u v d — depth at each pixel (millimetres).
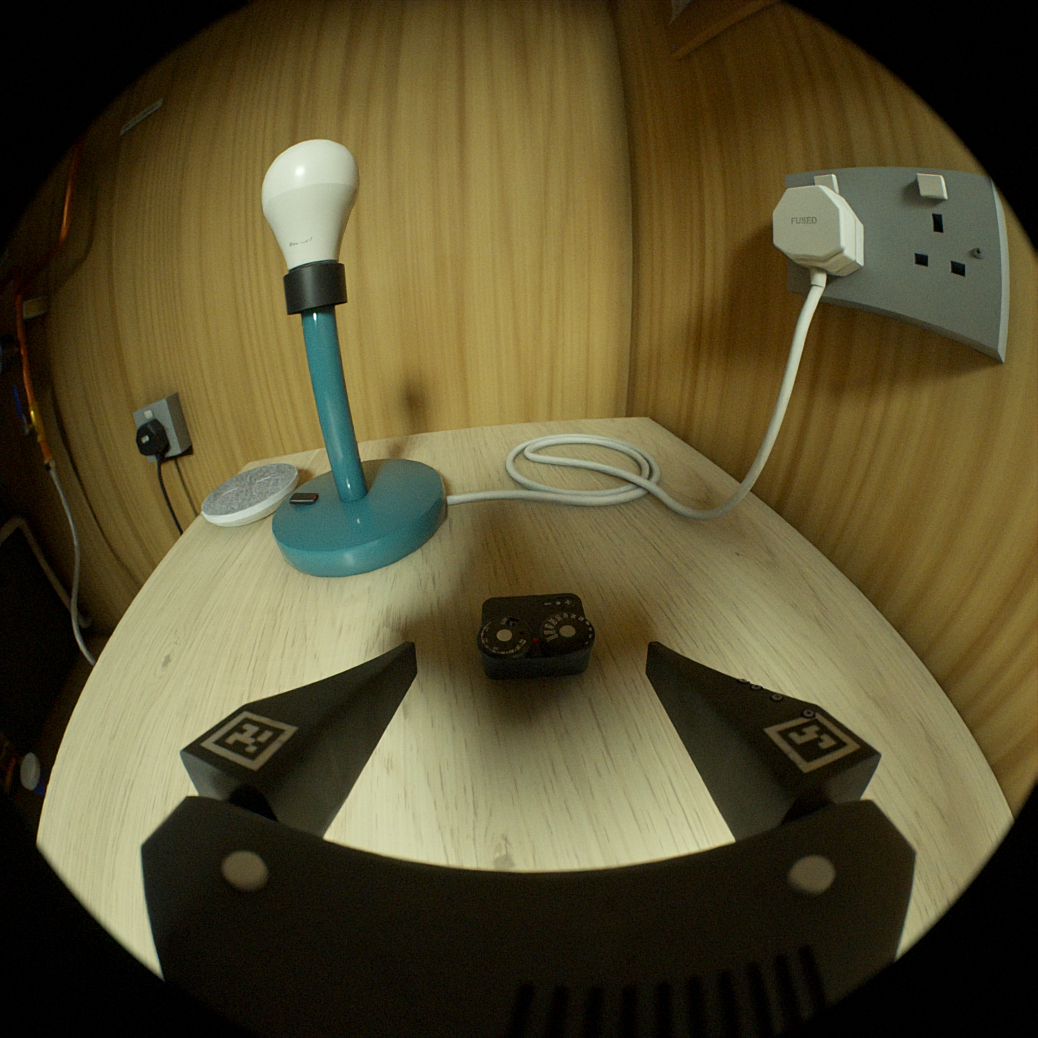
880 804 59
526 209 336
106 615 512
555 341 438
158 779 74
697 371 323
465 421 477
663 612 171
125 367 296
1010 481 52
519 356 442
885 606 142
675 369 362
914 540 121
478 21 139
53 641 343
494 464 322
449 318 400
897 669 109
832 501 188
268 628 162
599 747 115
